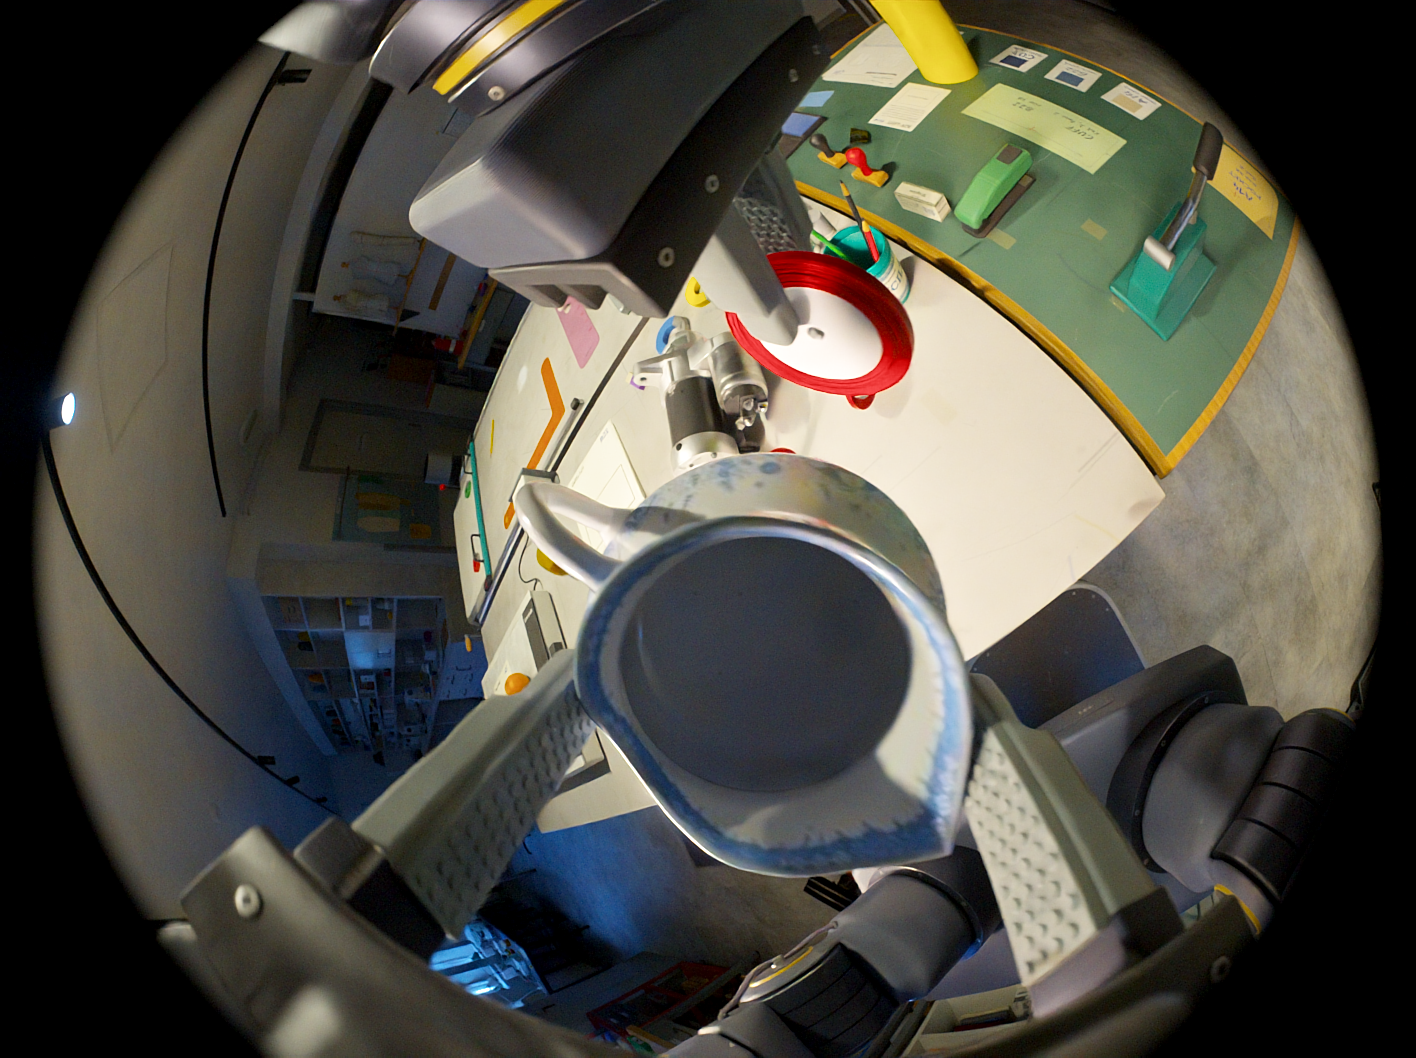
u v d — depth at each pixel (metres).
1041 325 0.319
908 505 0.426
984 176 0.283
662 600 0.149
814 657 0.146
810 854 0.074
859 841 0.073
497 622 1.327
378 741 4.836
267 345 1.620
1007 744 0.058
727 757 0.142
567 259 0.059
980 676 0.082
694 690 0.151
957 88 0.298
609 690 0.089
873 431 0.456
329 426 2.735
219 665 1.234
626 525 0.116
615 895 2.460
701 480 0.110
